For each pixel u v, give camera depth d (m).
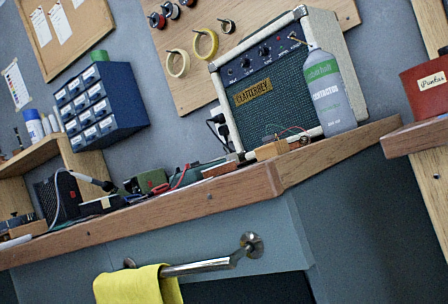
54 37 1.714
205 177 0.608
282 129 0.901
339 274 0.517
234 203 0.471
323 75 0.722
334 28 0.892
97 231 0.656
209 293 0.863
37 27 1.770
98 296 0.609
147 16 1.270
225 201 0.479
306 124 0.861
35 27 1.779
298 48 0.845
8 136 2.146
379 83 0.969
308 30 0.800
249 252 0.491
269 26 0.855
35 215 1.674
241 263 0.522
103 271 0.721
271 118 0.914
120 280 0.566
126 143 1.587
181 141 1.404
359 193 0.647
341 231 0.557
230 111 0.983
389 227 0.712
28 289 0.911
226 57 0.944
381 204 0.713
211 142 1.322
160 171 1.432
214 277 0.557
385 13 0.934
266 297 1.012
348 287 0.526
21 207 2.086
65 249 0.727
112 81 1.393
